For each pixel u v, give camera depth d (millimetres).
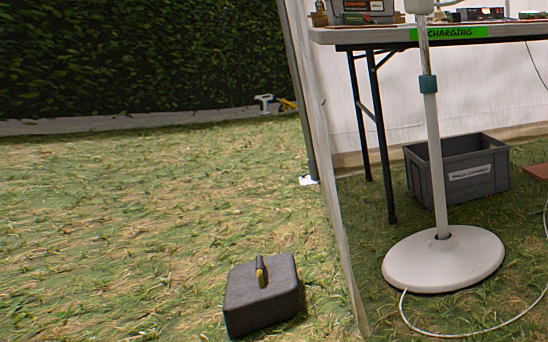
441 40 1588
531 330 1111
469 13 2154
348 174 2262
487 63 2511
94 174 2435
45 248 1690
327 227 1705
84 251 1652
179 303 1276
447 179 1811
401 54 2270
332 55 2119
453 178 1824
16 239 1754
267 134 3148
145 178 2287
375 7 1704
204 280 1400
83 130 3325
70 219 1917
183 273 1448
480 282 1315
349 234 1642
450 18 1737
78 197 2139
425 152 2030
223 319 1214
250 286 1193
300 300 1208
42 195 2191
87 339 1220
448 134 2497
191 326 1202
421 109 2388
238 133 3201
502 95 2605
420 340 1093
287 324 1174
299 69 1922
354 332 1131
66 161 2671
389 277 1317
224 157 2644
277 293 1160
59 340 1237
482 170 1889
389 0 1724
